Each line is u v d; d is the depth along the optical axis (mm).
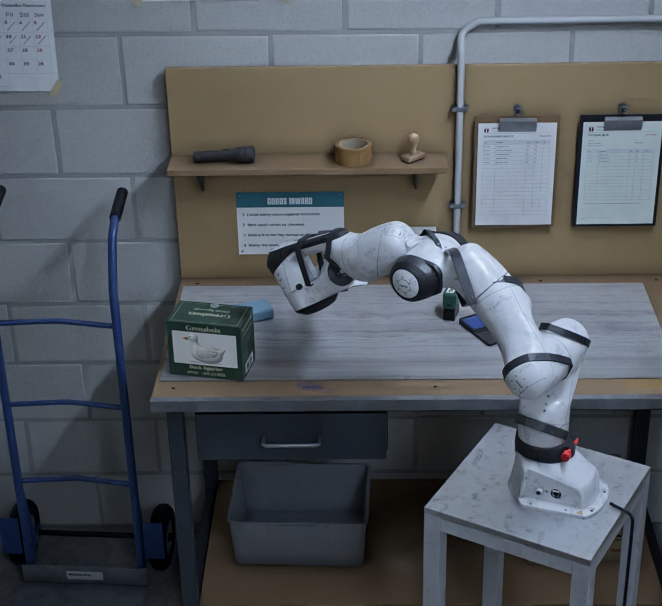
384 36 3633
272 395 3367
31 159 3812
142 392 4167
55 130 3772
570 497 3006
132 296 4010
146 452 4271
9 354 4109
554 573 3821
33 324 3760
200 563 3911
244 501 4070
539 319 3681
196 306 3451
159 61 3673
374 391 3376
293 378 3431
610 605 3710
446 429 4215
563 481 2996
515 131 3682
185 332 3391
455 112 3687
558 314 3704
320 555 3839
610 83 3644
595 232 3849
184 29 3632
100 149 3796
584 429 4209
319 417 3422
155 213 3884
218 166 3675
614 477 3131
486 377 3421
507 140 3696
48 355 4109
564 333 2921
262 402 3348
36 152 3802
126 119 3753
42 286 4000
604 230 3846
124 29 3634
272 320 3700
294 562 3857
